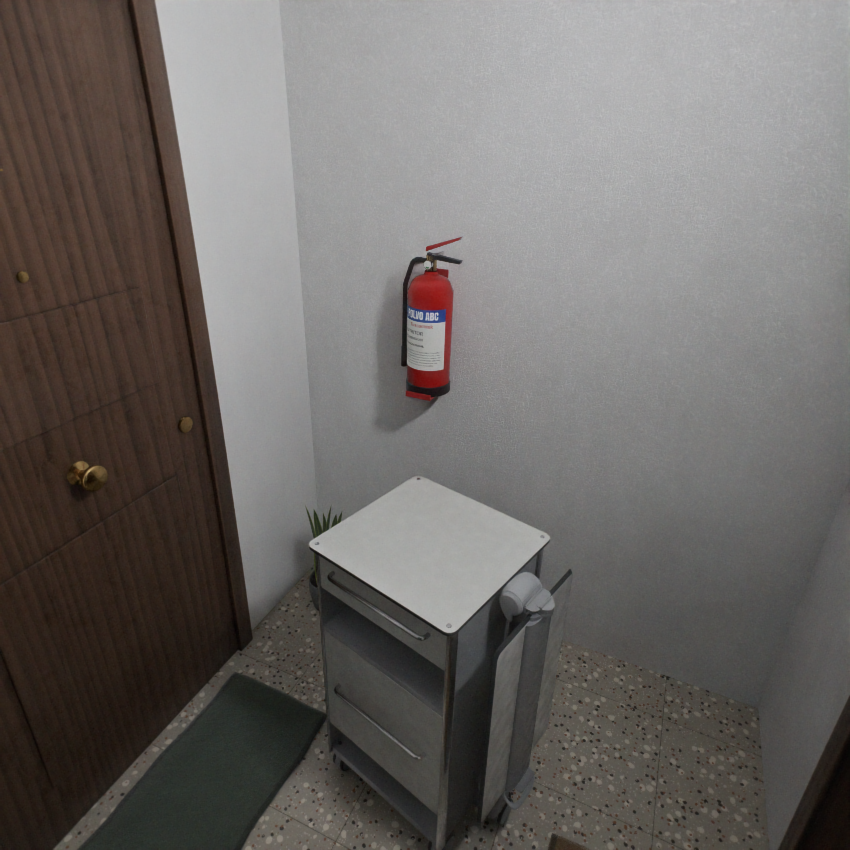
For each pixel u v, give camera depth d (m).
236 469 2.066
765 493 1.798
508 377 1.993
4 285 1.237
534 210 1.742
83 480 1.430
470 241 1.859
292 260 2.114
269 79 1.836
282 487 2.351
